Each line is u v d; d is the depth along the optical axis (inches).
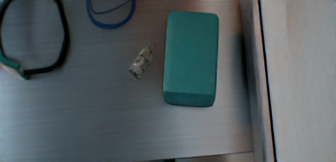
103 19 40.19
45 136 38.37
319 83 22.03
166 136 38.02
